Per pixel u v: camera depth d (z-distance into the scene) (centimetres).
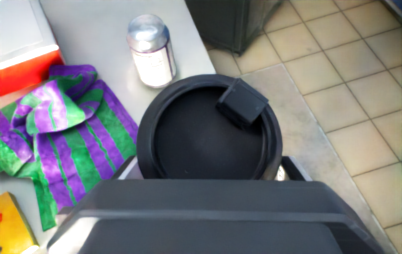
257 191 12.1
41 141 47.7
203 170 17.9
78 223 11.3
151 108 18.4
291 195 11.8
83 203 11.9
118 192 12.3
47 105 47.6
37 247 44.3
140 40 46.3
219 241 9.9
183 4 66.1
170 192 12.2
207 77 18.4
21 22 55.3
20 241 43.3
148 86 56.8
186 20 63.9
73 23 65.4
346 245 11.0
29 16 55.9
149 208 11.2
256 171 17.7
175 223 10.8
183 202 11.5
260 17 153.4
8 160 47.4
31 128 47.1
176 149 18.0
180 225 10.7
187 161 17.9
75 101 55.1
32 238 44.1
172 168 18.0
